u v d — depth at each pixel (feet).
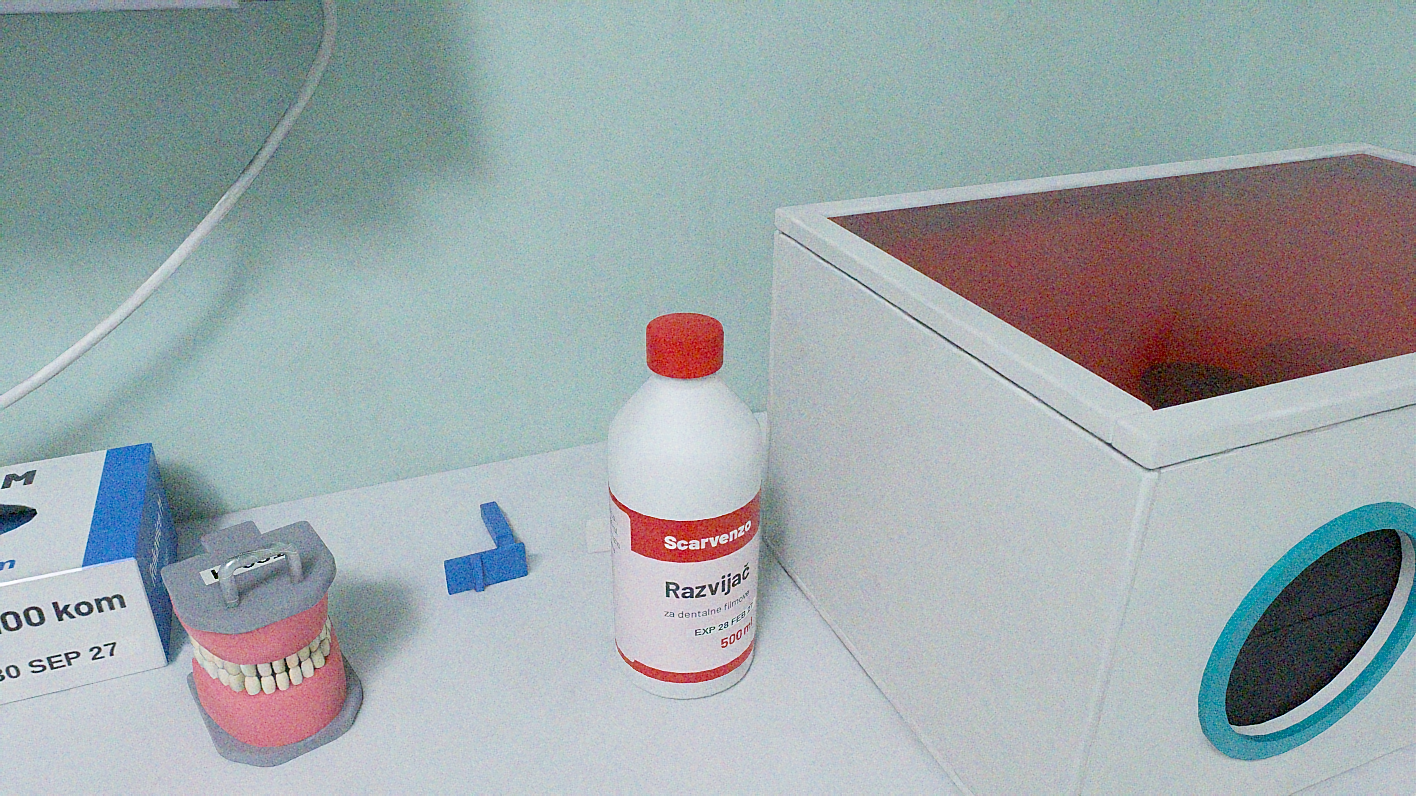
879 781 1.541
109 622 1.672
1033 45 2.461
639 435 1.503
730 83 2.202
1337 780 1.551
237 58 1.821
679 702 1.684
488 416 2.320
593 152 2.150
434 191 2.056
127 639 1.696
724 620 1.624
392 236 2.062
